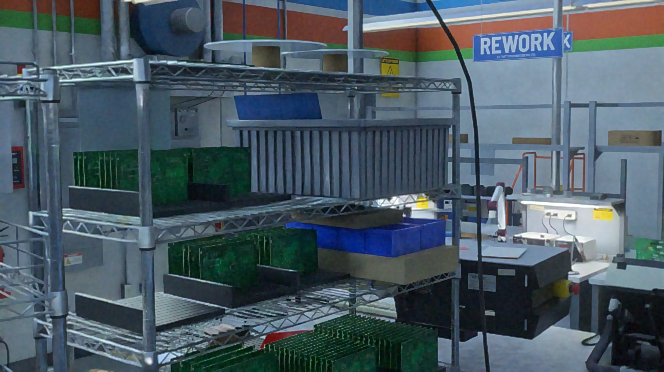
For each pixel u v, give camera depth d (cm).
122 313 175.6
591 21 804.6
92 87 195.7
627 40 782.7
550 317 274.1
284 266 223.0
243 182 210.6
